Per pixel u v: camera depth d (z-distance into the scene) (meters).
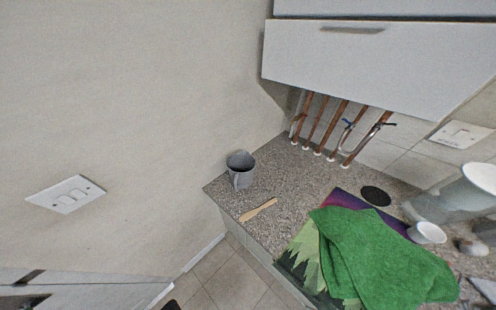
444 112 0.260
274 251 0.491
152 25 0.269
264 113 0.676
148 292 0.933
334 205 0.571
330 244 0.472
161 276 0.930
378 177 0.667
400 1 0.240
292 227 0.539
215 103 0.461
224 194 0.643
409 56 0.251
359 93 0.325
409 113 0.291
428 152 0.541
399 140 0.578
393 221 0.537
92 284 0.547
